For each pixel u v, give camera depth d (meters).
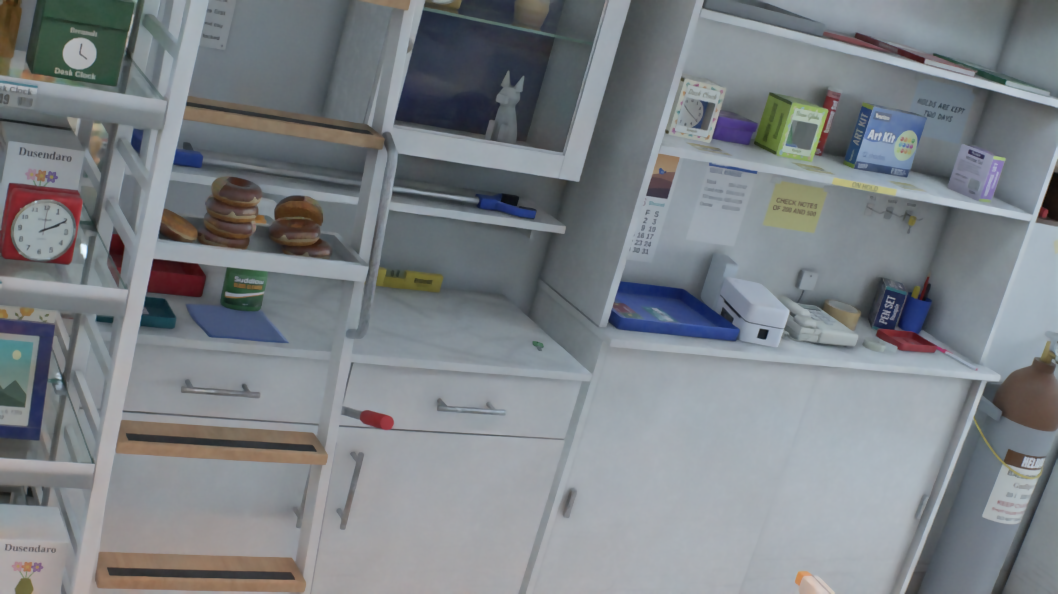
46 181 2.106
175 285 2.777
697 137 3.250
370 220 2.530
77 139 2.166
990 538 4.100
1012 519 4.092
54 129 2.186
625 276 3.495
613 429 3.237
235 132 2.966
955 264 3.837
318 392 2.760
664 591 3.484
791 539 3.642
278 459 2.510
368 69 2.832
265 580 2.544
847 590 3.807
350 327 2.550
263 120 2.382
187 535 2.747
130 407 2.604
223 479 2.738
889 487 3.732
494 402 2.941
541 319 3.375
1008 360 4.216
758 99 3.480
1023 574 4.509
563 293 3.301
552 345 3.112
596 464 3.252
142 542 2.710
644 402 3.248
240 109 2.405
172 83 1.956
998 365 4.204
